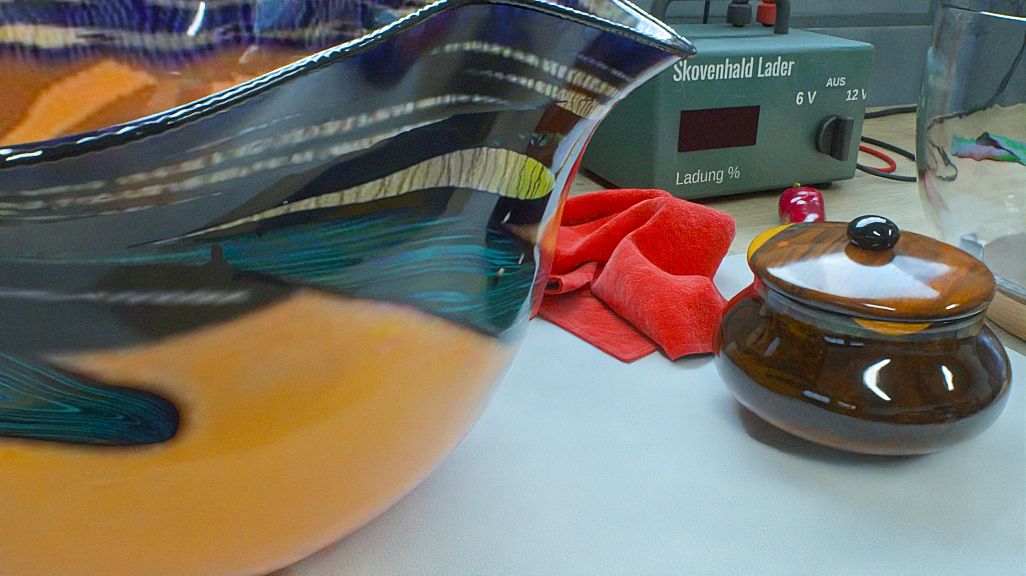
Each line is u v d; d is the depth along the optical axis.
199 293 0.174
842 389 0.330
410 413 0.229
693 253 0.491
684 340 0.431
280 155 0.164
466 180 0.206
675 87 0.620
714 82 0.634
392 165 0.187
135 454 0.190
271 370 0.195
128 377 0.181
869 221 0.360
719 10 0.935
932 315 0.326
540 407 0.388
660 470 0.348
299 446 0.209
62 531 0.198
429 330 0.221
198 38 0.397
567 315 0.472
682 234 0.492
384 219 0.192
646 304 0.445
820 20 1.004
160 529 0.206
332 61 0.153
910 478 0.351
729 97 0.645
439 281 0.215
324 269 0.187
